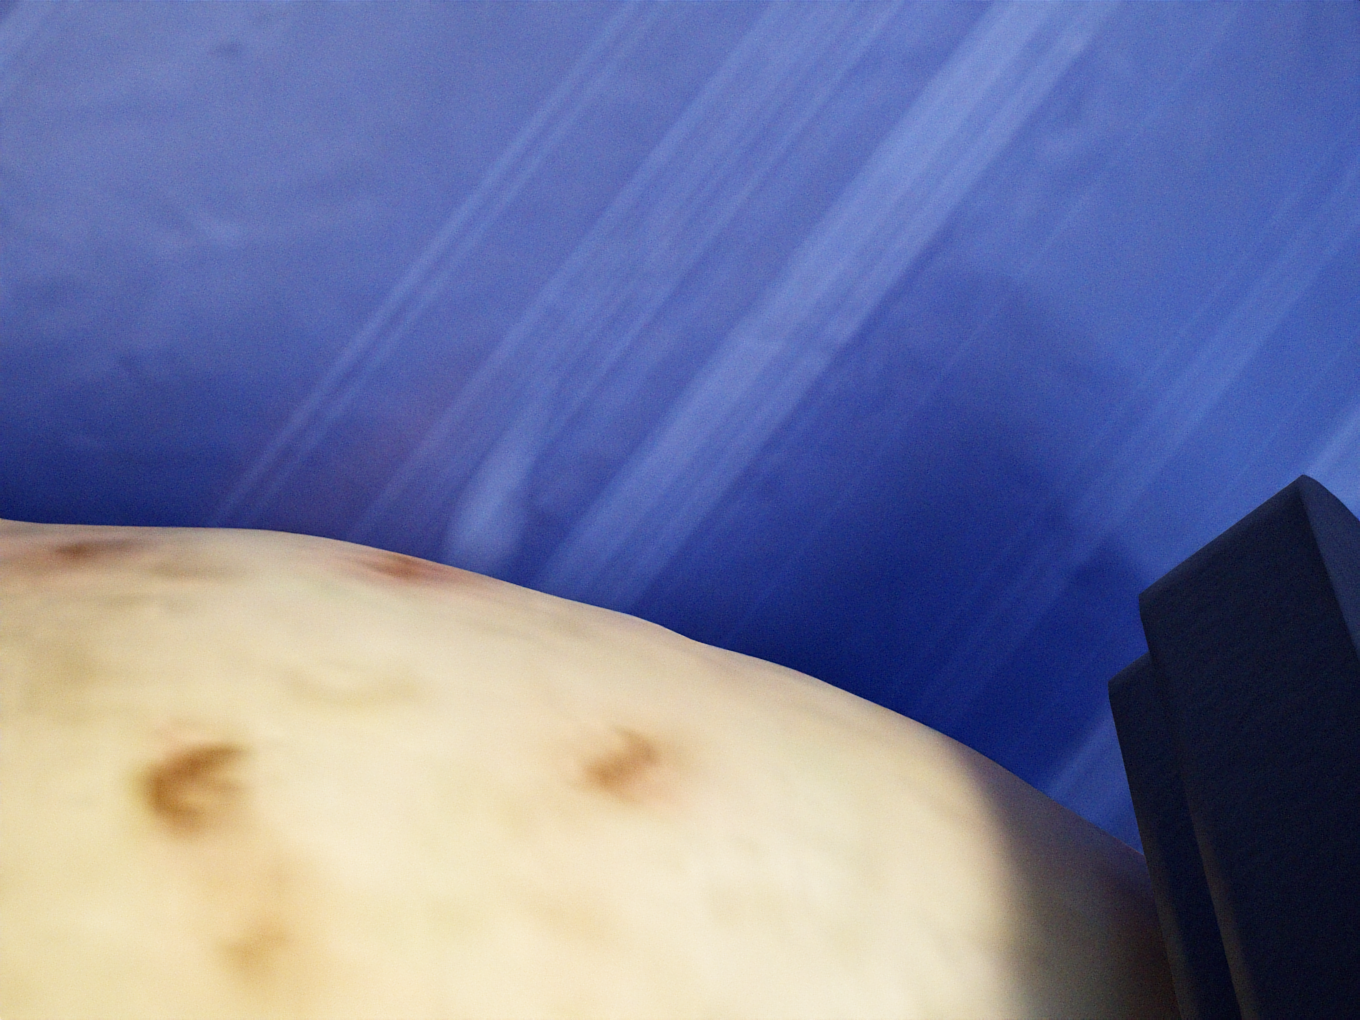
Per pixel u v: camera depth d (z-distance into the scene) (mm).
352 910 74
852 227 112
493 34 108
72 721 77
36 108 105
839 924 80
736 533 113
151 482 108
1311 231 115
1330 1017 69
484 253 109
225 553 85
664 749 82
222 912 73
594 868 77
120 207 106
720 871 79
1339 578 82
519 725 80
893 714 93
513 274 109
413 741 78
